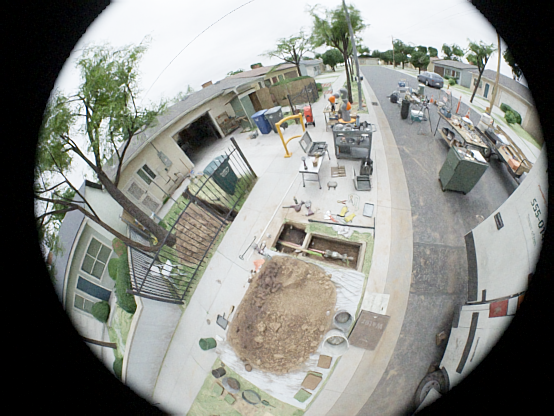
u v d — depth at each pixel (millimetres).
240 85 6299
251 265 2130
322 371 725
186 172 5963
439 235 1370
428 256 1284
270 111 4708
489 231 426
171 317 1336
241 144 5887
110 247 2423
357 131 2462
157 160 4449
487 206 988
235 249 2431
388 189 2311
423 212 1742
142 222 2185
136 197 3659
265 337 1116
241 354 1033
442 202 1654
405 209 1932
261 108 7497
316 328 1203
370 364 619
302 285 1645
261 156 4499
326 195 2689
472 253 603
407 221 1788
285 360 928
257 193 3326
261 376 742
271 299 1510
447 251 1148
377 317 1027
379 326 940
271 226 2580
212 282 2022
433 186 1930
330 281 1645
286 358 945
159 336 905
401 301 1082
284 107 8297
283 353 981
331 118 4317
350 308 1294
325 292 1519
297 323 1257
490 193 1033
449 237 1250
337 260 2065
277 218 2667
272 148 4647
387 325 942
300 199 2818
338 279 1631
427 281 1069
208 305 1693
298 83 7520
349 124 2688
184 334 1225
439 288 899
